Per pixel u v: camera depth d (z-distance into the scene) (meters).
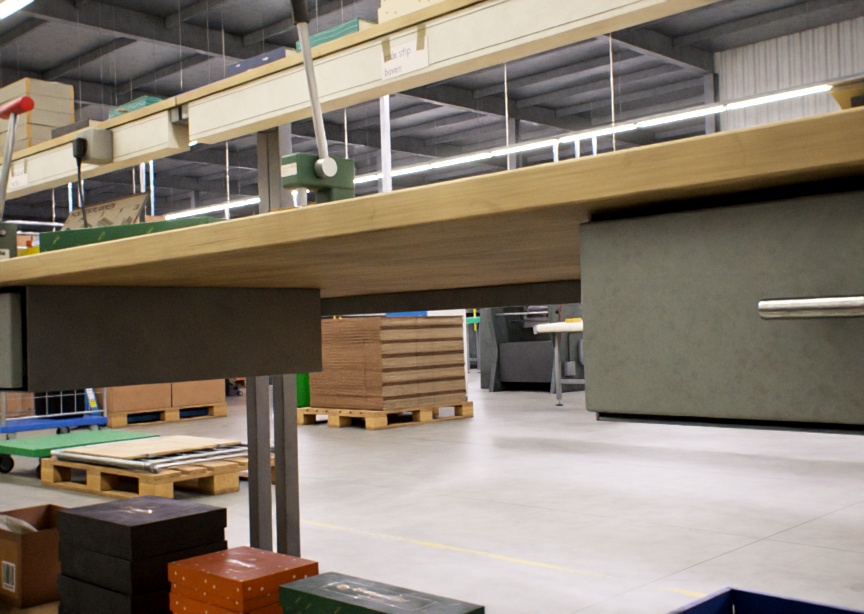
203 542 1.632
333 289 1.693
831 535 3.521
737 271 0.566
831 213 0.528
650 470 5.154
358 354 7.960
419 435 7.194
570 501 4.318
